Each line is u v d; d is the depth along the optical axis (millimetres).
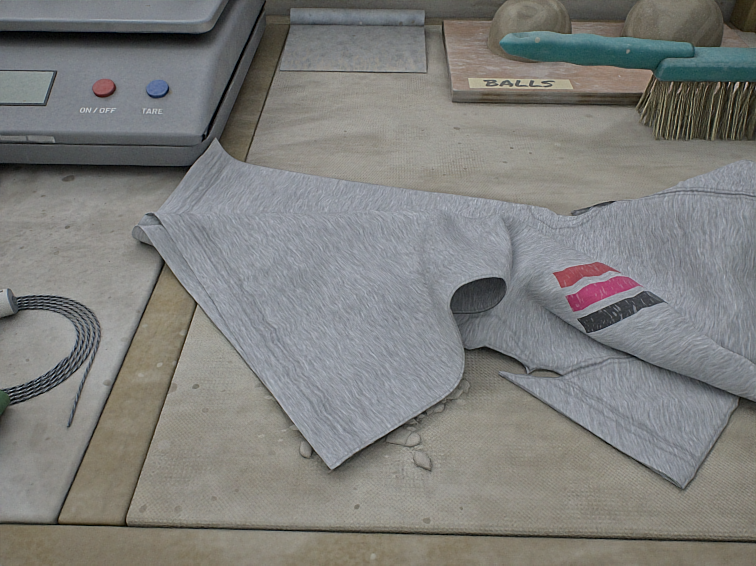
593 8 726
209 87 472
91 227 428
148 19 479
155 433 307
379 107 560
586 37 487
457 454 299
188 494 283
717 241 347
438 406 317
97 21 479
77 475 292
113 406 321
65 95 465
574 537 273
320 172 480
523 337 340
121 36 504
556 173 481
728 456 299
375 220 411
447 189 464
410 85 593
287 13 738
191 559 263
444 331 336
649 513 277
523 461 296
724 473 292
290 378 327
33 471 291
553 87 563
